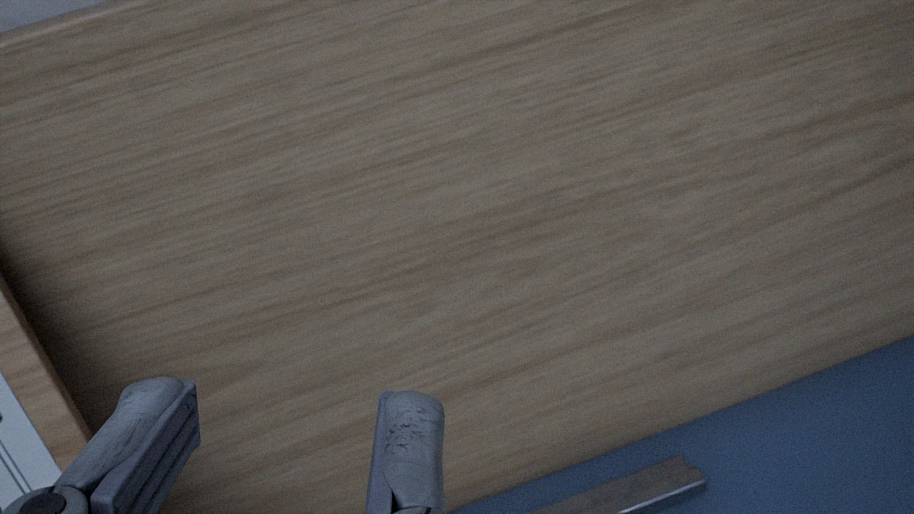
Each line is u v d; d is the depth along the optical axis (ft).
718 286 1.702
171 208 1.175
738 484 1.862
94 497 0.348
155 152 1.110
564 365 1.716
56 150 1.064
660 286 1.642
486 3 1.117
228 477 1.617
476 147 1.272
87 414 1.389
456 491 1.910
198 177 1.156
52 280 1.192
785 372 2.021
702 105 1.359
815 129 1.481
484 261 1.442
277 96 1.112
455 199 1.328
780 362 1.982
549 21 1.165
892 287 1.918
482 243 1.411
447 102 1.202
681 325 1.752
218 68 1.060
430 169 1.273
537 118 1.272
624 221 1.485
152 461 0.389
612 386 1.823
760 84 1.368
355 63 1.115
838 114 1.474
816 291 1.828
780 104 1.413
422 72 1.157
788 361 1.991
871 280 1.870
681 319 1.738
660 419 1.982
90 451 0.381
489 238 1.409
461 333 1.548
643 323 1.705
